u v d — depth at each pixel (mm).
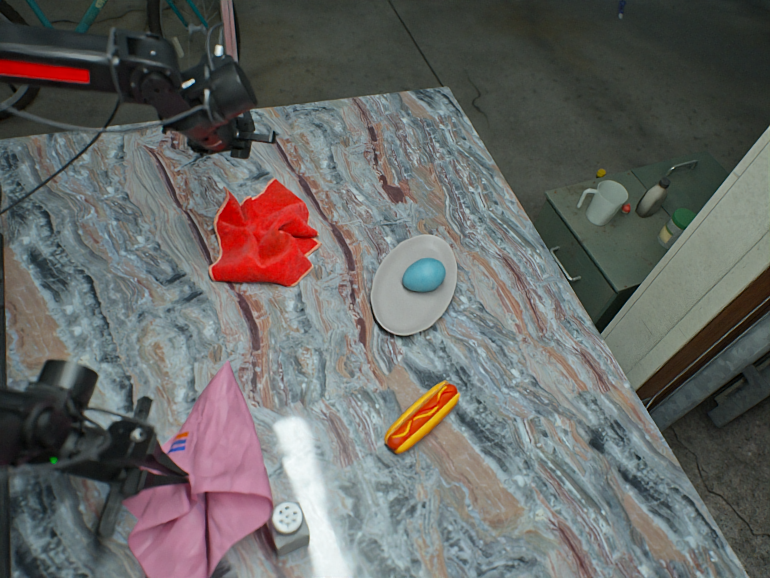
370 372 969
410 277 1029
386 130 1308
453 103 1396
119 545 776
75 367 685
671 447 1821
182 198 1119
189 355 941
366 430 912
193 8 2160
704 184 1922
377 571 802
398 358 991
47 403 606
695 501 923
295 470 863
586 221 1751
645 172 1914
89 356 916
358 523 834
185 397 901
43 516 783
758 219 1053
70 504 795
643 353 1414
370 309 1038
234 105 754
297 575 786
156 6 2032
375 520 839
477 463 908
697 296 1221
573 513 885
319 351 978
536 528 865
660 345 1340
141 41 699
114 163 1144
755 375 1697
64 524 781
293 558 797
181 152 1185
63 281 984
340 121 1304
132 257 1029
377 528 834
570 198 1797
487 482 893
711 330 1262
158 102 711
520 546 847
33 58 637
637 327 1413
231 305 1003
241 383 927
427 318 1028
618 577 842
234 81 739
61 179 1103
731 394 1846
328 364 966
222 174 1167
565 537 863
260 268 995
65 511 790
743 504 1750
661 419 1499
